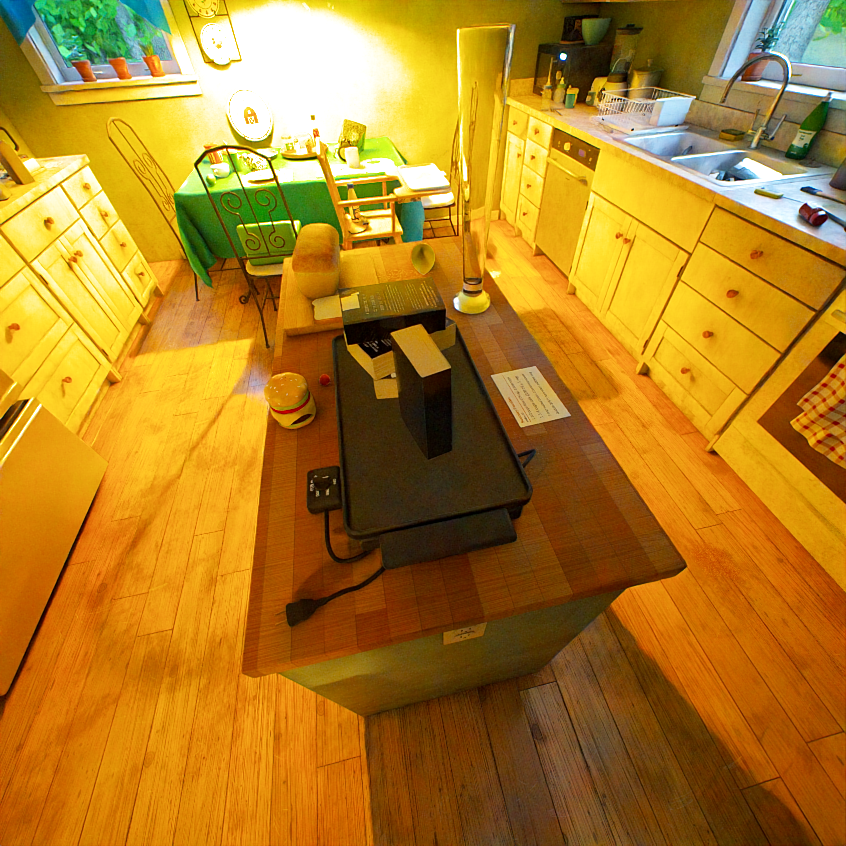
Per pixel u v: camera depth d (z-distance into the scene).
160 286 3.036
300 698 1.186
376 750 1.096
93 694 1.214
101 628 1.345
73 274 2.021
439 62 2.765
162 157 2.836
